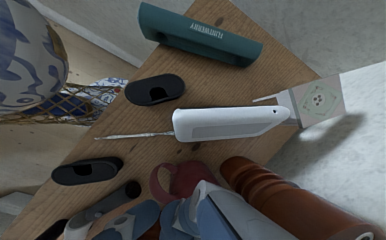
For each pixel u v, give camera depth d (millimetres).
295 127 201
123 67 794
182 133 113
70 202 165
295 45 218
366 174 120
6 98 146
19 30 124
